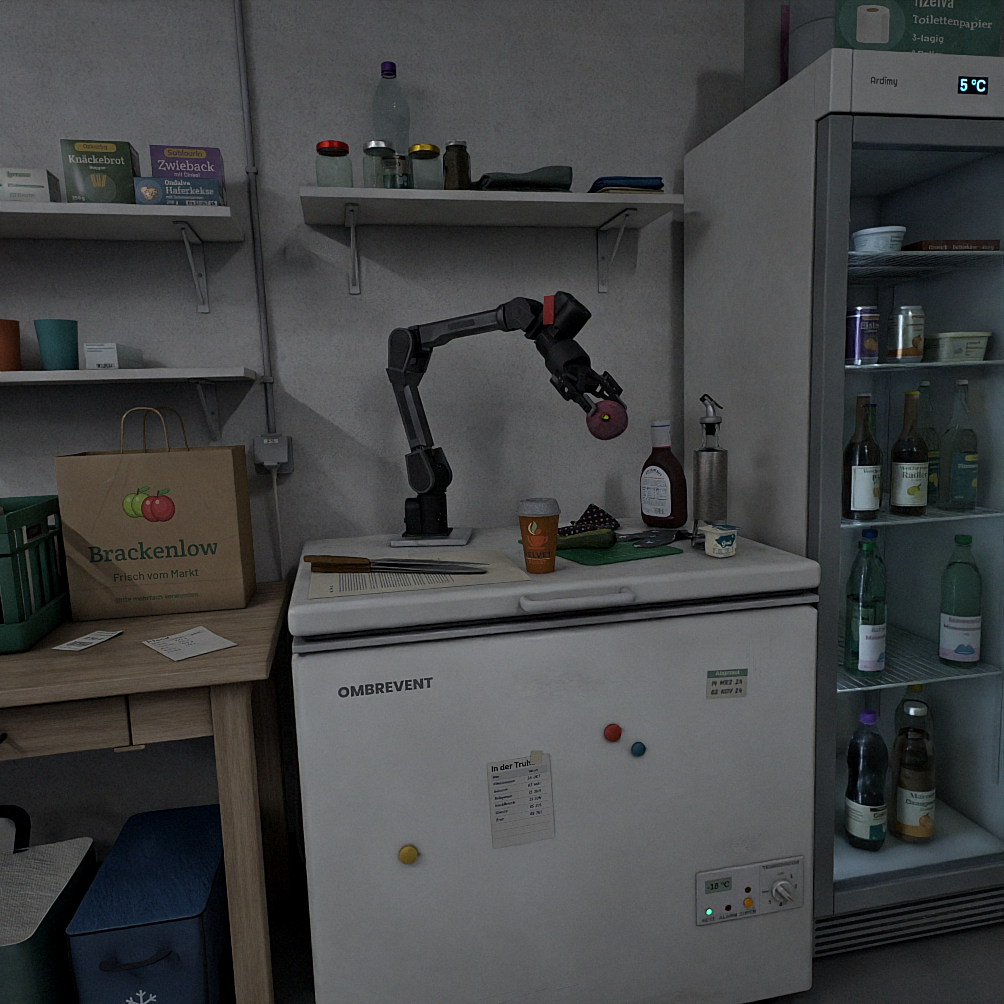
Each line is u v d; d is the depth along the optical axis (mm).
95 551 1497
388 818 1240
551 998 1345
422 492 1633
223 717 1258
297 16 1689
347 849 1232
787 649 1357
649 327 1948
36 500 1593
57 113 1617
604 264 1896
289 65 1698
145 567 1516
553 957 1335
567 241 1876
